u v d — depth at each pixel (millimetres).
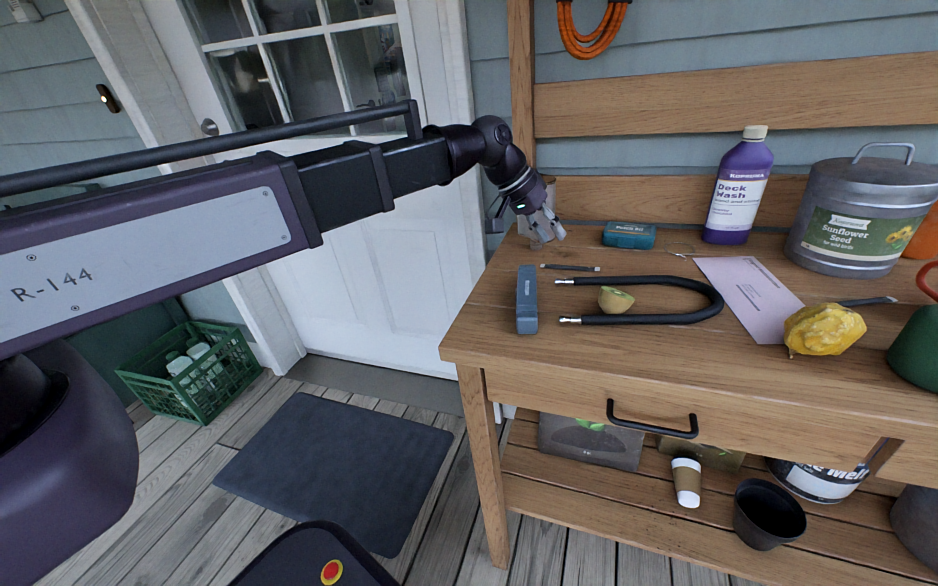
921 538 730
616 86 712
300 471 1340
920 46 591
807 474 825
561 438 962
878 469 475
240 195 347
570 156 846
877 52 609
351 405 1577
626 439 897
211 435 1523
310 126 400
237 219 353
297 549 875
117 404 401
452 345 553
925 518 715
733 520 829
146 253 318
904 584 719
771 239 723
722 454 908
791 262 649
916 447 440
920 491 722
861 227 550
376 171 433
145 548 1175
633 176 793
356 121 429
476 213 962
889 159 569
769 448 506
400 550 1095
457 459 1325
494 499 821
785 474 872
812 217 598
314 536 896
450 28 749
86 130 1315
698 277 639
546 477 965
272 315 1677
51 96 1276
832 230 576
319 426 1497
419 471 1294
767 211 748
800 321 450
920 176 514
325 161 396
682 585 964
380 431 1450
